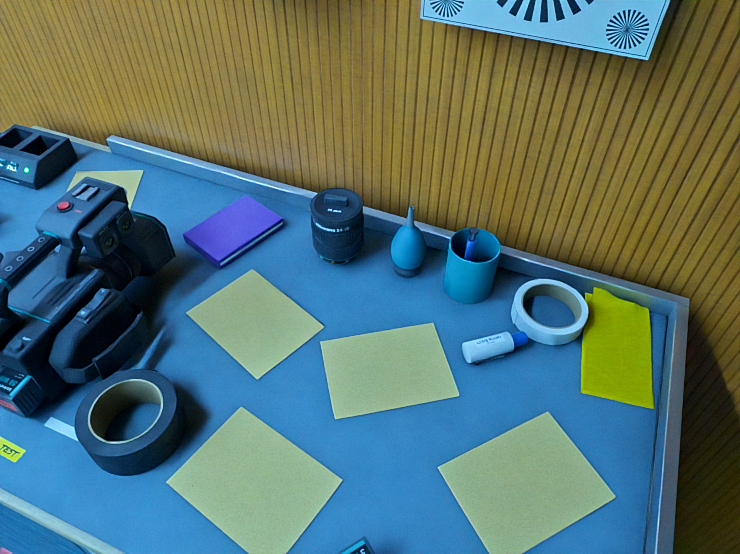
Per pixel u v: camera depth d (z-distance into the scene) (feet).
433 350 2.527
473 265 2.520
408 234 2.657
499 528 2.013
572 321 2.648
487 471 2.152
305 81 2.731
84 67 3.277
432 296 2.747
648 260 2.648
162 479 2.133
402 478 2.140
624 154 2.345
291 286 2.787
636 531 2.014
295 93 2.803
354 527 2.019
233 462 2.172
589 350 2.527
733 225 2.367
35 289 2.337
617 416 2.318
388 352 2.516
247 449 2.209
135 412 2.321
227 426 2.274
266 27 2.613
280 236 3.026
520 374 2.451
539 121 2.395
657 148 2.274
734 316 2.669
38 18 3.156
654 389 2.404
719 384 2.994
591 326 2.618
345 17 2.424
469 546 1.977
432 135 2.653
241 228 2.977
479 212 2.851
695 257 2.539
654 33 1.888
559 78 2.240
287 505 2.064
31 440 2.236
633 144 2.302
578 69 2.187
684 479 3.666
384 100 2.627
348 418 2.307
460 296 2.687
